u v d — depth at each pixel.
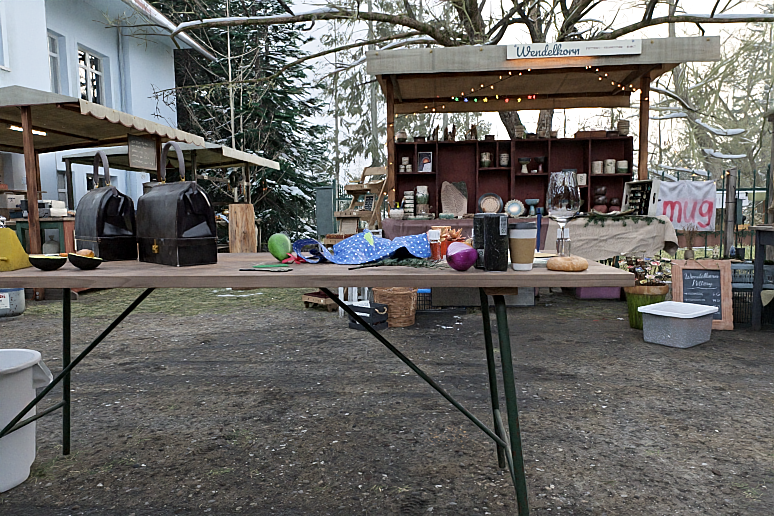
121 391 2.729
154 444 2.088
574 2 8.849
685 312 3.555
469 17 8.200
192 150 9.385
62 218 5.725
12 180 8.236
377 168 5.427
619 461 1.889
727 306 3.906
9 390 1.720
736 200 4.895
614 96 5.644
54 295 5.811
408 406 2.457
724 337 3.681
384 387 2.730
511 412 1.207
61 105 5.489
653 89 10.242
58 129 7.443
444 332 3.962
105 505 1.651
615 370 2.961
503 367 1.208
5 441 1.723
